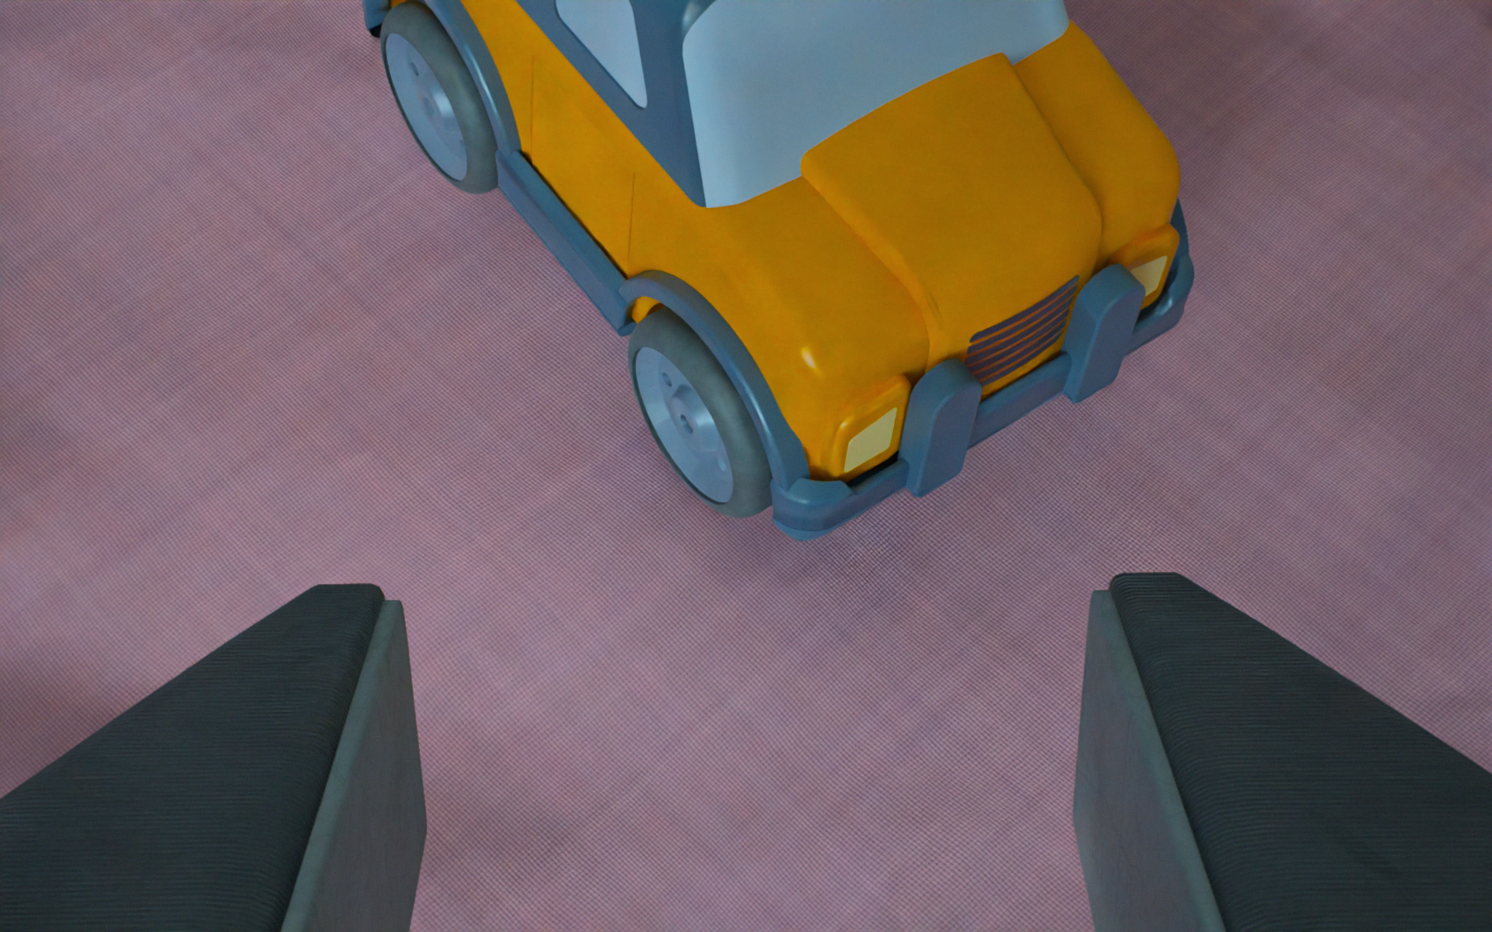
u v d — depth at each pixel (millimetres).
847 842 193
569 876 190
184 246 227
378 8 229
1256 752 105
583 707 199
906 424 195
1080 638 206
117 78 240
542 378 220
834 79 188
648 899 189
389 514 210
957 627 206
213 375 218
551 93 202
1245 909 95
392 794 118
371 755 112
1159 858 103
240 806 102
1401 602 210
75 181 231
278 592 204
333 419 216
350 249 228
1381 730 107
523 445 215
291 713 110
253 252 227
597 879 190
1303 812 100
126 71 240
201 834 100
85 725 196
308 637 117
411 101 231
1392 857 97
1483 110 247
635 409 218
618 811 193
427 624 203
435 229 230
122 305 222
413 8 218
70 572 205
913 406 191
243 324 222
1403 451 220
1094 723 122
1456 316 230
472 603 205
